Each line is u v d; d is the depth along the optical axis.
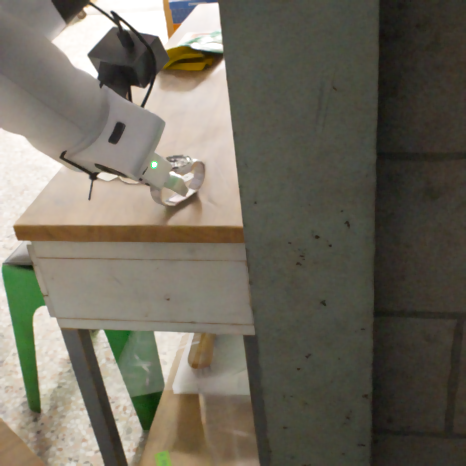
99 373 0.948
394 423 0.871
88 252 0.798
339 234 0.620
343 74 0.534
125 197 0.813
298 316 0.685
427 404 0.842
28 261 1.343
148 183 0.704
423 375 0.815
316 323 0.686
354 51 0.522
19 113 0.531
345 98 0.545
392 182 0.676
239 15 0.522
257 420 0.914
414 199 0.682
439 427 0.861
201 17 1.538
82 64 3.900
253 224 0.631
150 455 1.207
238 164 0.597
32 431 1.494
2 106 0.520
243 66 0.545
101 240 0.771
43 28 0.592
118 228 0.757
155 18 4.676
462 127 0.631
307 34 0.521
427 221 0.694
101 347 1.716
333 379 0.726
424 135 0.642
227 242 0.742
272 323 0.696
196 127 0.979
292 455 0.810
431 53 0.597
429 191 0.674
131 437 1.450
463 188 0.666
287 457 0.814
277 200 0.611
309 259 0.642
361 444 0.778
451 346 0.782
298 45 0.527
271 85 0.550
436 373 0.810
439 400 0.834
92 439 1.456
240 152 0.590
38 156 2.813
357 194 0.593
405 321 0.773
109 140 0.591
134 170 0.587
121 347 1.362
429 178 0.666
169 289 0.808
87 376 0.924
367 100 0.543
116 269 0.805
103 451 1.015
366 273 0.640
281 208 0.615
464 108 0.620
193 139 0.943
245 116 0.570
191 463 1.182
